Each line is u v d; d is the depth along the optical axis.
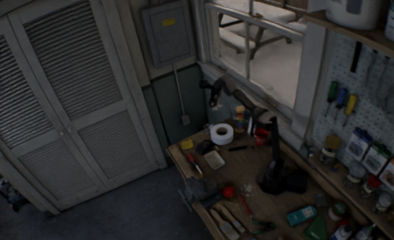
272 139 1.070
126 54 1.661
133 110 1.983
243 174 1.323
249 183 1.268
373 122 0.718
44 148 1.758
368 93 0.703
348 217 0.968
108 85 1.770
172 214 2.096
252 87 1.559
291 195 1.156
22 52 1.286
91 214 2.169
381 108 0.665
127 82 1.812
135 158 2.304
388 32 0.449
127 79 1.776
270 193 1.186
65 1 1.267
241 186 1.262
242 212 1.135
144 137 2.204
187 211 2.102
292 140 1.279
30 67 1.369
